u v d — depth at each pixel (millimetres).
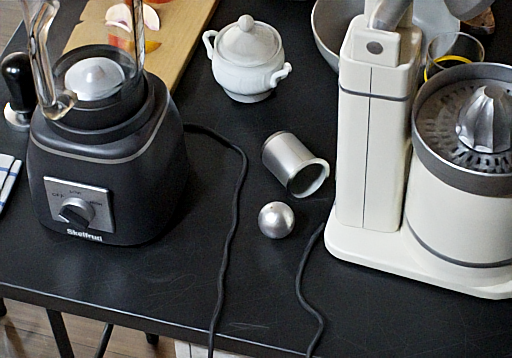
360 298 1475
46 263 1521
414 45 1328
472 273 1439
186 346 1542
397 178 1433
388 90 1334
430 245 1440
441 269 1452
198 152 1628
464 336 1436
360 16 1358
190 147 1634
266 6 1803
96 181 1452
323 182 1570
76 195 1466
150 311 1472
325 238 1509
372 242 1499
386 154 1406
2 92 1709
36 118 1463
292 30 1769
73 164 1447
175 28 1752
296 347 1434
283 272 1502
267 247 1527
